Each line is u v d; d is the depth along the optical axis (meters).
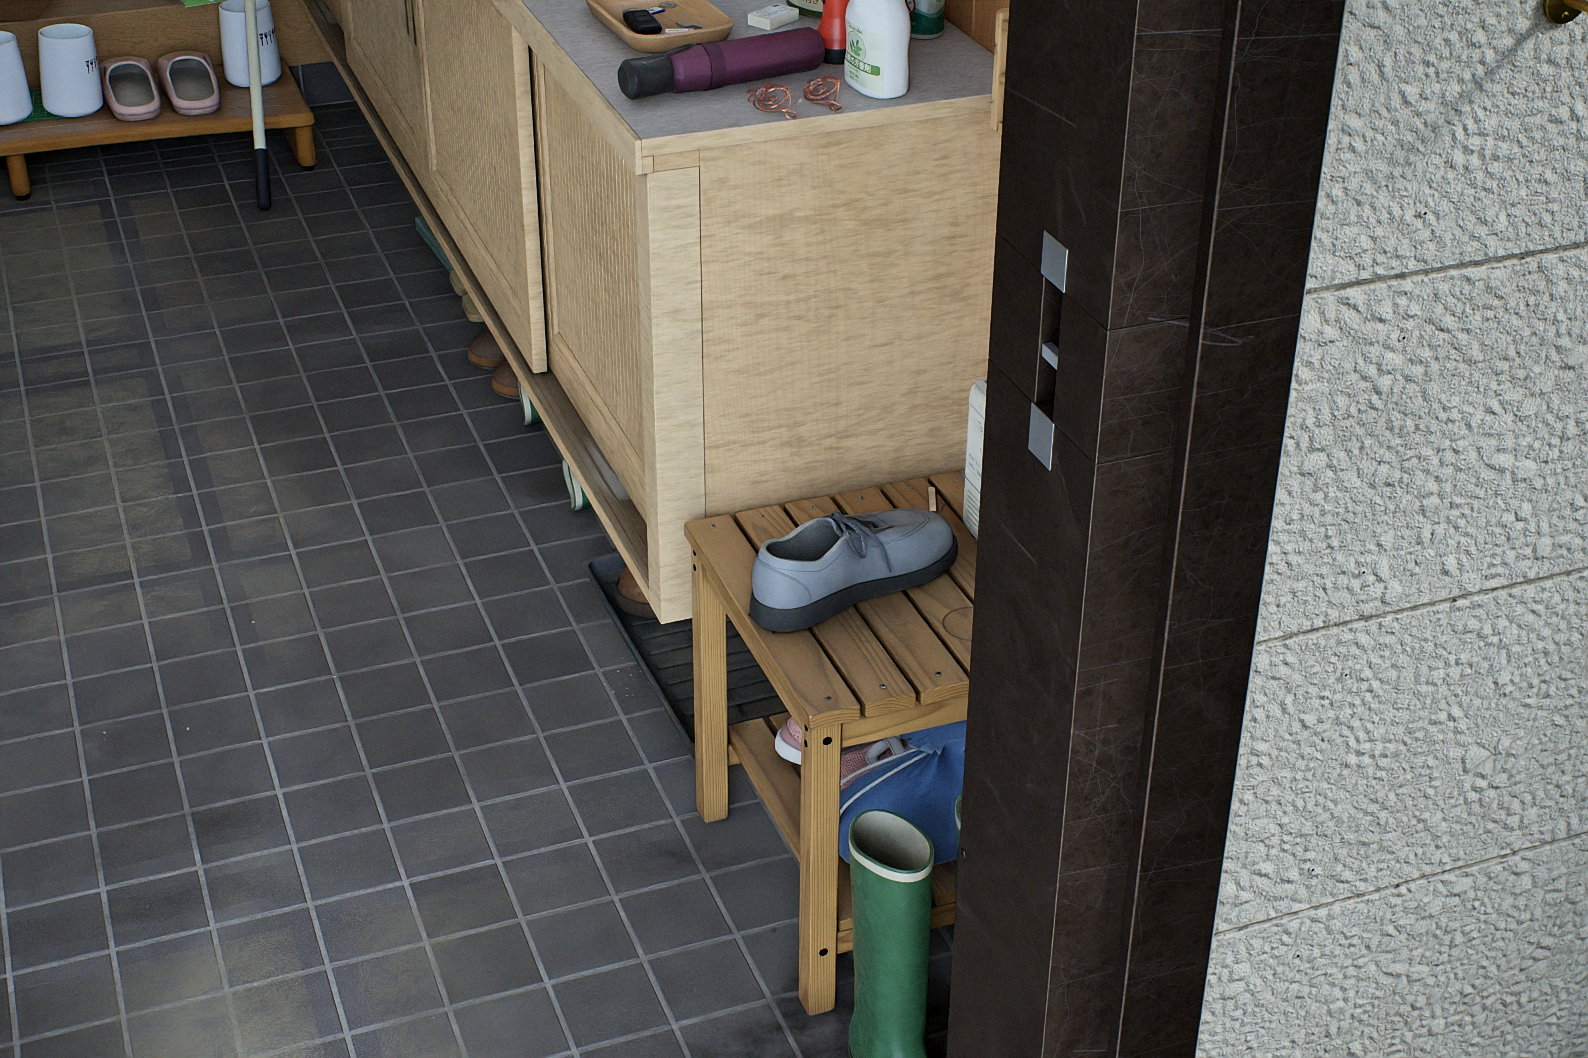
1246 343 1.139
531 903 2.597
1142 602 1.221
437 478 3.463
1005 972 1.420
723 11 2.673
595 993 2.467
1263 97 1.065
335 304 4.008
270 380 3.750
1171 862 1.321
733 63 2.414
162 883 2.623
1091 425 1.154
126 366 3.788
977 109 2.434
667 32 2.562
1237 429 1.166
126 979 2.480
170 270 4.130
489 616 3.125
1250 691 1.286
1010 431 1.255
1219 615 1.231
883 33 2.370
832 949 2.391
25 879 2.627
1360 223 1.139
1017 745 1.331
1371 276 1.160
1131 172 1.073
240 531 3.320
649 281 2.400
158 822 2.721
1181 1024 1.403
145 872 2.640
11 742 2.862
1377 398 1.206
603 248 2.757
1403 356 1.197
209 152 4.646
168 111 4.484
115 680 2.982
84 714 2.915
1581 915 1.522
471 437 3.579
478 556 3.264
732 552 2.471
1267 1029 1.456
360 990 2.468
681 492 2.550
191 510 3.372
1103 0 1.057
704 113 2.371
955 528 2.520
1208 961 1.382
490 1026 2.421
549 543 3.298
